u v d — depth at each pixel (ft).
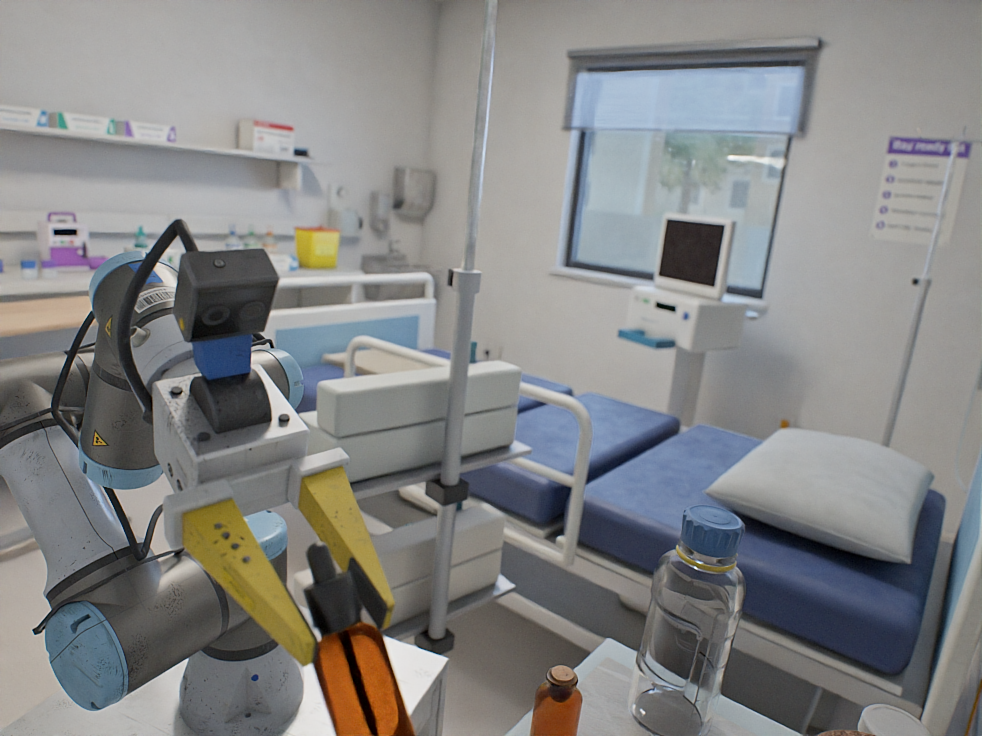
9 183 8.674
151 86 9.844
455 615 3.731
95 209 9.628
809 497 4.515
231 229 11.280
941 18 8.626
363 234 13.581
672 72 10.949
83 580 1.689
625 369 12.413
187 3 9.958
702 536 1.837
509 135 13.332
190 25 10.077
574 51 11.950
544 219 13.085
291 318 7.768
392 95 13.587
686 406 9.933
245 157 11.347
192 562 1.916
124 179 9.857
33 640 5.925
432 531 3.652
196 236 10.978
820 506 4.434
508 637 6.759
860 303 9.777
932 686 3.637
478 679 6.107
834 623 3.979
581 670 2.241
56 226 8.504
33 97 8.657
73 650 1.628
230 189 11.266
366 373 7.700
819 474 4.728
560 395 4.836
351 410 3.013
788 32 9.864
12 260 8.915
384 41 13.101
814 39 9.482
